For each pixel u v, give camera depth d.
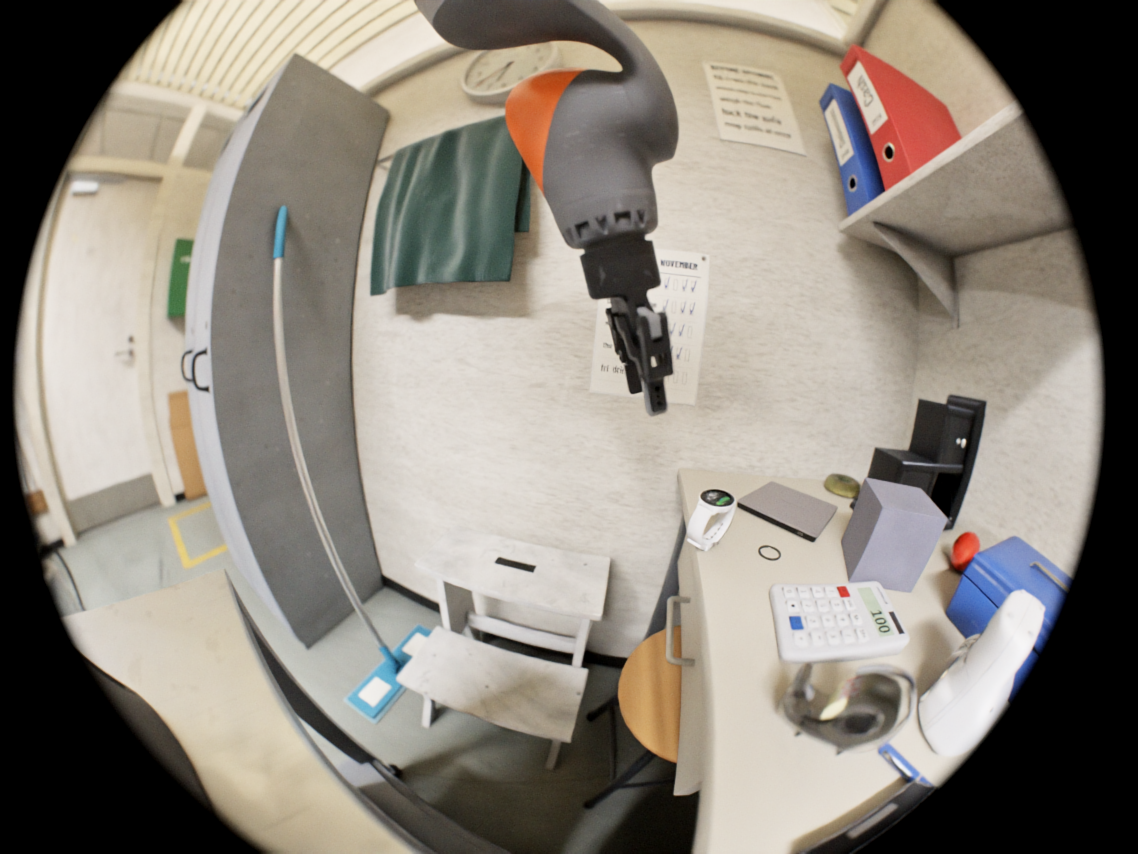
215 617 0.102
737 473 0.568
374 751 0.314
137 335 0.547
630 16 0.406
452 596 0.633
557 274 0.616
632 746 0.434
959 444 0.203
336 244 0.673
